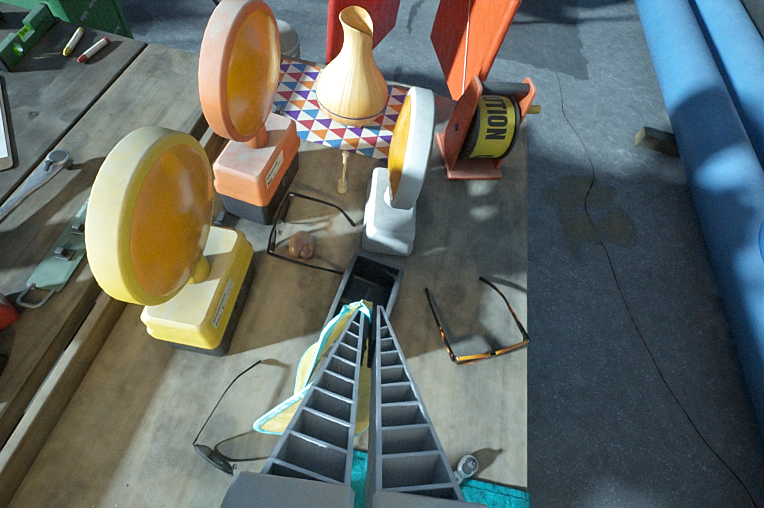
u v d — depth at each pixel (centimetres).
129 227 31.6
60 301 64.9
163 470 50.3
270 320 62.2
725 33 262.3
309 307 64.2
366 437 55.6
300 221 72.4
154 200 33.5
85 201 74.4
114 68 94.1
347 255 70.2
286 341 60.9
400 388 12.7
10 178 75.2
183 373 56.5
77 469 49.1
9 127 81.2
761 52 241.1
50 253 68.3
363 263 62.9
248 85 49.1
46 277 66.1
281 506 7.7
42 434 49.0
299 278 66.6
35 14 93.6
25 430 46.2
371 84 78.3
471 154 77.7
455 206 79.6
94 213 30.5
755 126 220.7
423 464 10.0
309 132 83.9
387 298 66.0
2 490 44.8
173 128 87.2
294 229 71.4
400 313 66.0
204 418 53.9
